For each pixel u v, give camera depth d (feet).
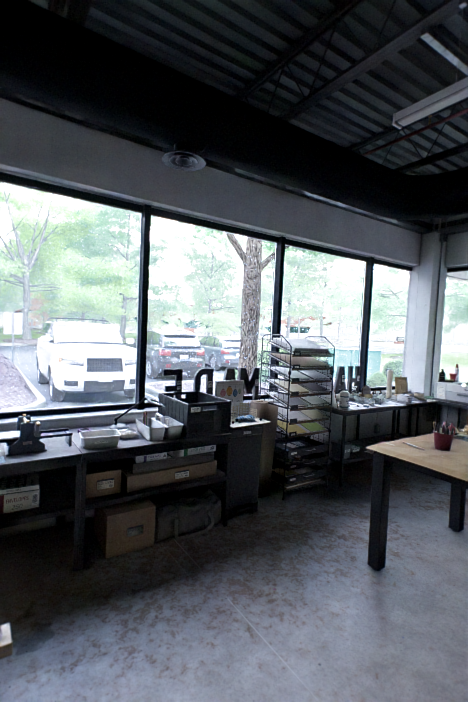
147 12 9.501
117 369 29.454
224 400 11.073
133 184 11.152
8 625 3.875
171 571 8.814
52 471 10.456
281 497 13.023
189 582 8.464
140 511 9.554
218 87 12.016
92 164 10.505
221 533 10.541
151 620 7.339
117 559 9.179
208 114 8.647
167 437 9.979
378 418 18.352
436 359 19.559
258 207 13.657
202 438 10.274
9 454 8.239
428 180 13.005
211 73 11.582
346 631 7.303
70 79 7.222
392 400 16.962
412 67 10.809
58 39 6.903
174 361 42.966
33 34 6.701
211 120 8.730
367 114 13.321
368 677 6.367
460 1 6.795
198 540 10.142
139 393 11.853
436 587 8.738
